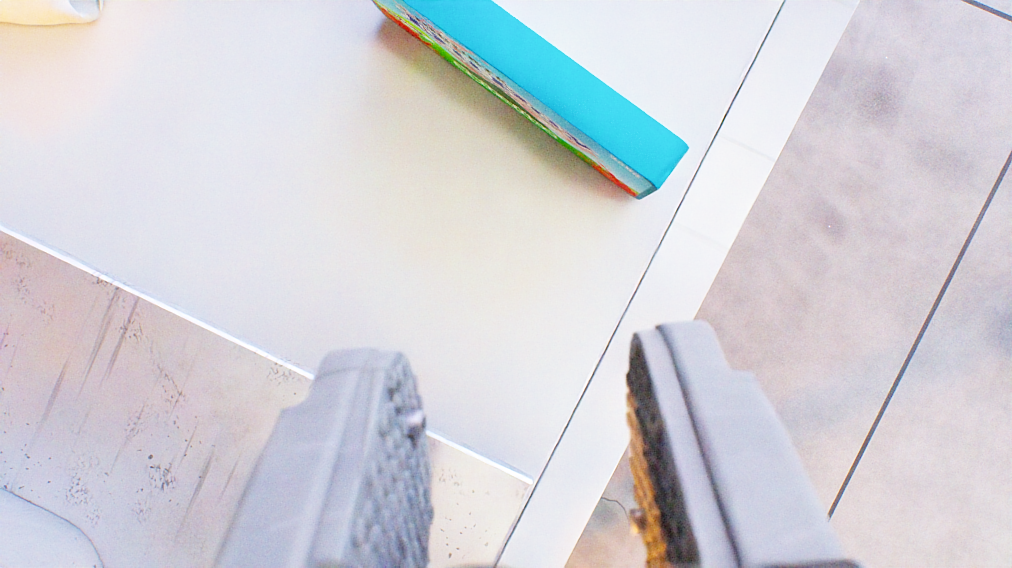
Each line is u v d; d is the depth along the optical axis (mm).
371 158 336
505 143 331
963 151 1030
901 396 1058
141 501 343
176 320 336
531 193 332
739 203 328
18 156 348
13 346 342
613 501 1098
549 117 274
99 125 344
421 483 112
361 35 332
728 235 330
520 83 253
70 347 341
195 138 341
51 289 339
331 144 337
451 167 333
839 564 62
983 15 1016
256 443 337
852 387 1062
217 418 338
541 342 336
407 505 98
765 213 1054
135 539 345
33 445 345
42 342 341
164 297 347
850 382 1062
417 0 253
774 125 325
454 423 341
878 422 1063
